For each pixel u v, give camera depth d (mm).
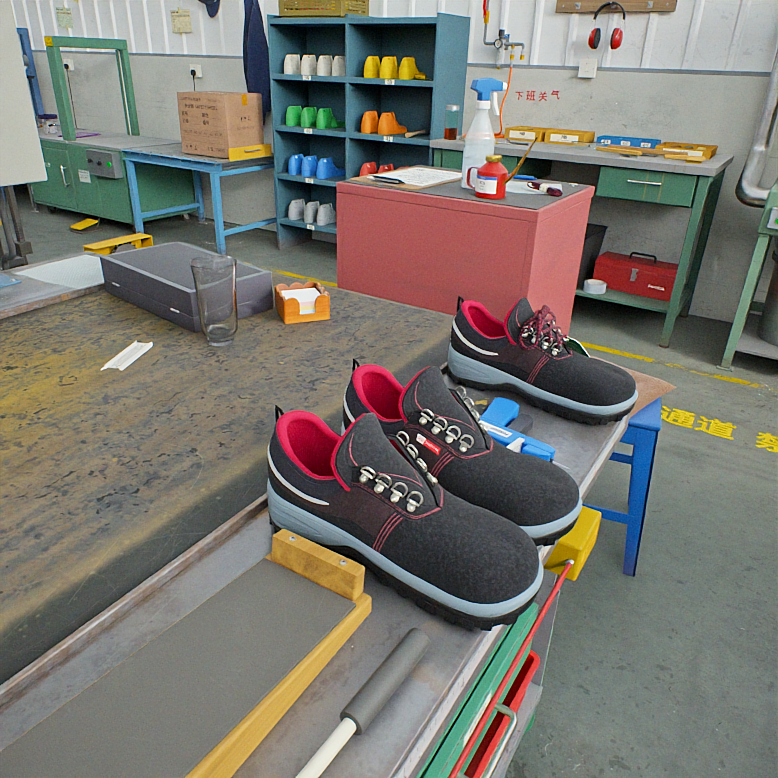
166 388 992
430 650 563
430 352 1144
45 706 505
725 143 3183
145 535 687
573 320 3433
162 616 589
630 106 3350
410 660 531
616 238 3636
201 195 5078
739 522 1930
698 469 2180
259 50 4329
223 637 527
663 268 3187
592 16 3307
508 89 3653
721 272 3409
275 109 4116
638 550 1679
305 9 3758
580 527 815
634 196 2945
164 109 5172
